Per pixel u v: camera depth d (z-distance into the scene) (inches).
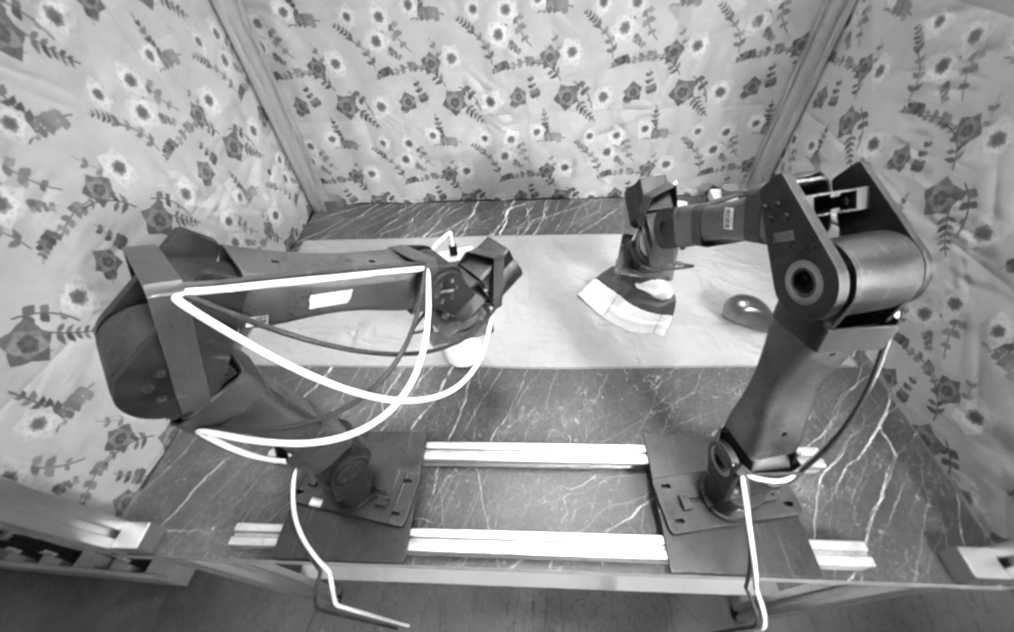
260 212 37.55
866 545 21.60
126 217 25.06
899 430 25.68
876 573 20.75
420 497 24.51
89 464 22.98
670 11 32.20
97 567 47.21
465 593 48.03
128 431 25.00
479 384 29.67
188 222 29.45
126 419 24.87
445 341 23.94
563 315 33.72
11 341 19.41
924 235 25.05
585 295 34.54
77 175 22.39
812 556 20.19
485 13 32.82
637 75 35.96
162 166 27.54
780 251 13.36
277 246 39.97
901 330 26.78
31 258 20.25
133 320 11.31
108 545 22.19
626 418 27.24
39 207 20.64
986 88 21.73
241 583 49.97
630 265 28.36
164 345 10.44
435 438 27.02
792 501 21.57
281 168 40.72
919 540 21.62
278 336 33.86
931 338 24.88
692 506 21.67
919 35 25.30
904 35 26.28
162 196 27.33
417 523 23.53
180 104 28.84
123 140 24.78
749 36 33.24
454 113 38.91
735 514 20.51
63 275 21.66
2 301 19.08
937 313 24.45
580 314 33.69
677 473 23.25
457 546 21.55
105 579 51.07
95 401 23.11
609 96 37.33
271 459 15.84
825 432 25.86
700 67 35.20
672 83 36.36
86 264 22.81
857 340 12.86
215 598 49.06
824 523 22.40
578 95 37.32
